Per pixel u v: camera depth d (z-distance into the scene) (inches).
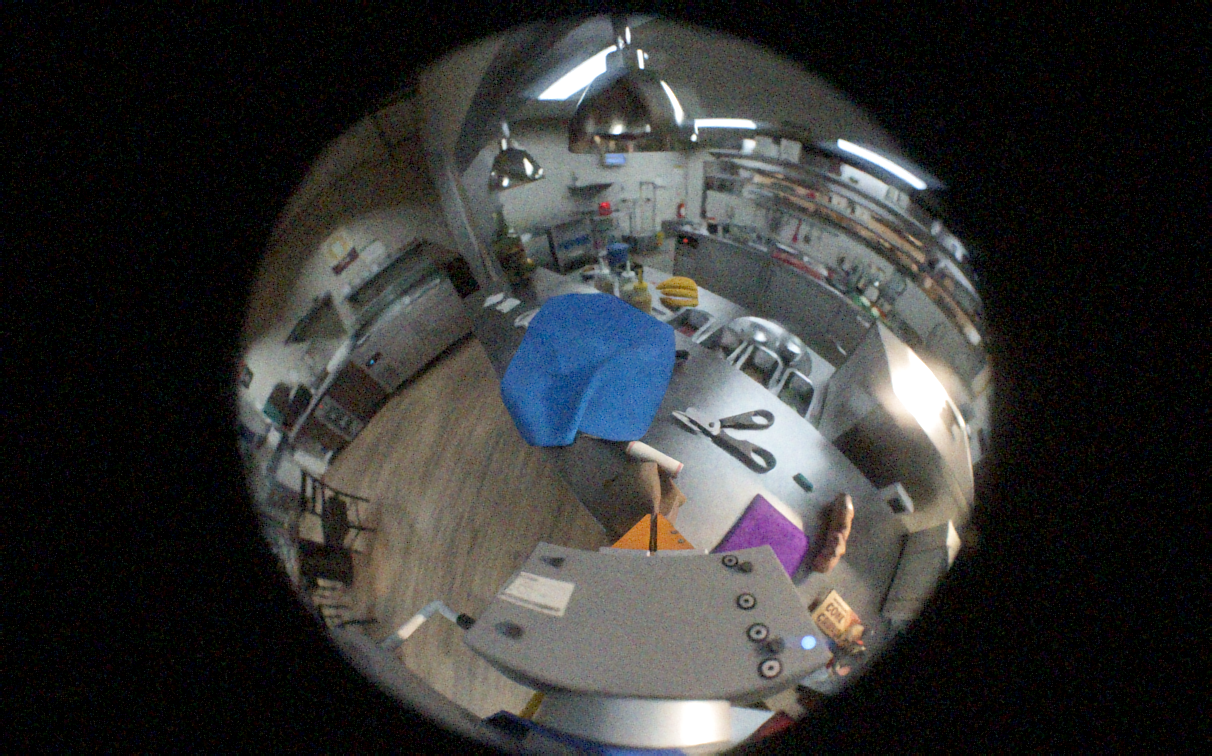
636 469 9.86
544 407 14.11
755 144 34.15
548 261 94.91
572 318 20.30
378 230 38.35
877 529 5.17
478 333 21.20
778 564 2.15
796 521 7.90
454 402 66.29
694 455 11.37
